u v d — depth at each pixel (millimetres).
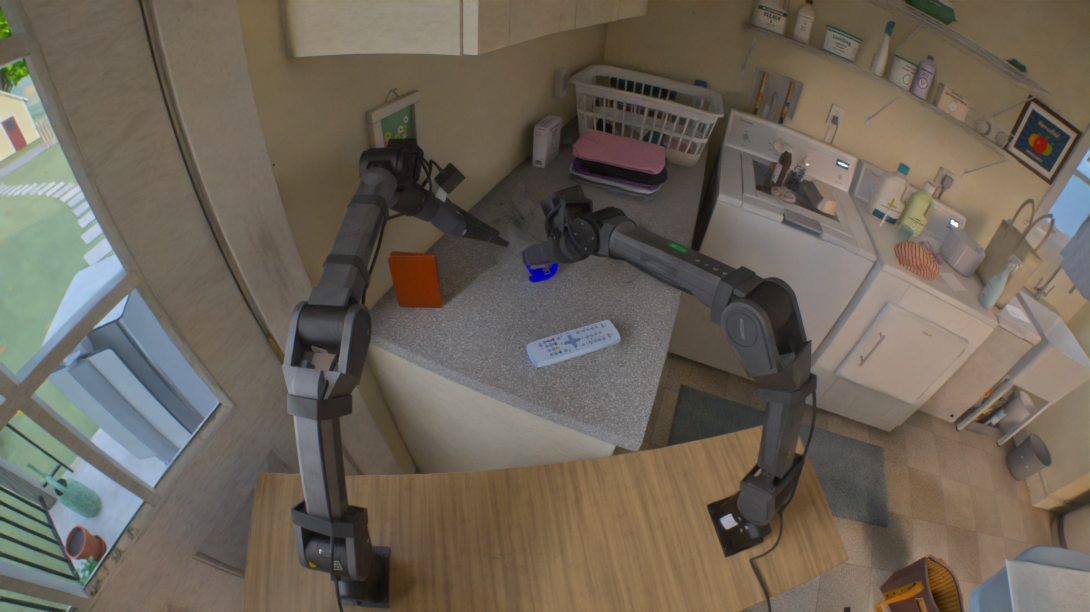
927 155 1388
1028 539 1025
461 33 351
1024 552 428
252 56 385
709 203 1632
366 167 539
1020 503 1192
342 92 569
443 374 791
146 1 216
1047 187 1016
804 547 541
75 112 200
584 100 1420
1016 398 1491
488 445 939
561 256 693
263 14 366
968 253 1130
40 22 129
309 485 389
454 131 935
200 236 420
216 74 337
